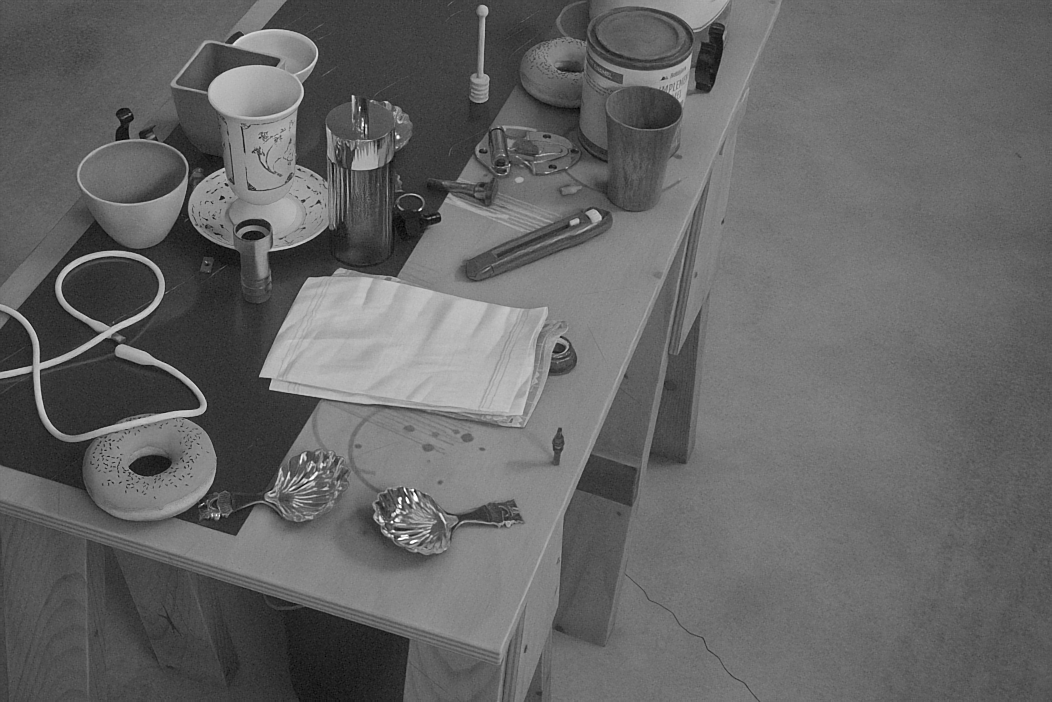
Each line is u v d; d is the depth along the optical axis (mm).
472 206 1660
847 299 2751
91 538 1335
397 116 1735
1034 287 2805
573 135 1760
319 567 1309
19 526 1588
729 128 1815
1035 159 3081
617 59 1646
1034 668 2215
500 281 1578
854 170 3019
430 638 1277
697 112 1806
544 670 1817
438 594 1297
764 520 2379
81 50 3147
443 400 1441
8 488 1349
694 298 1992
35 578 1614
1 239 2728
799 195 2953
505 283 1576
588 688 2146
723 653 2201
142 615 2000
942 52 3334
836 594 2287
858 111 3160
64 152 2911
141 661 2133
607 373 1494
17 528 1590
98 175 1578
